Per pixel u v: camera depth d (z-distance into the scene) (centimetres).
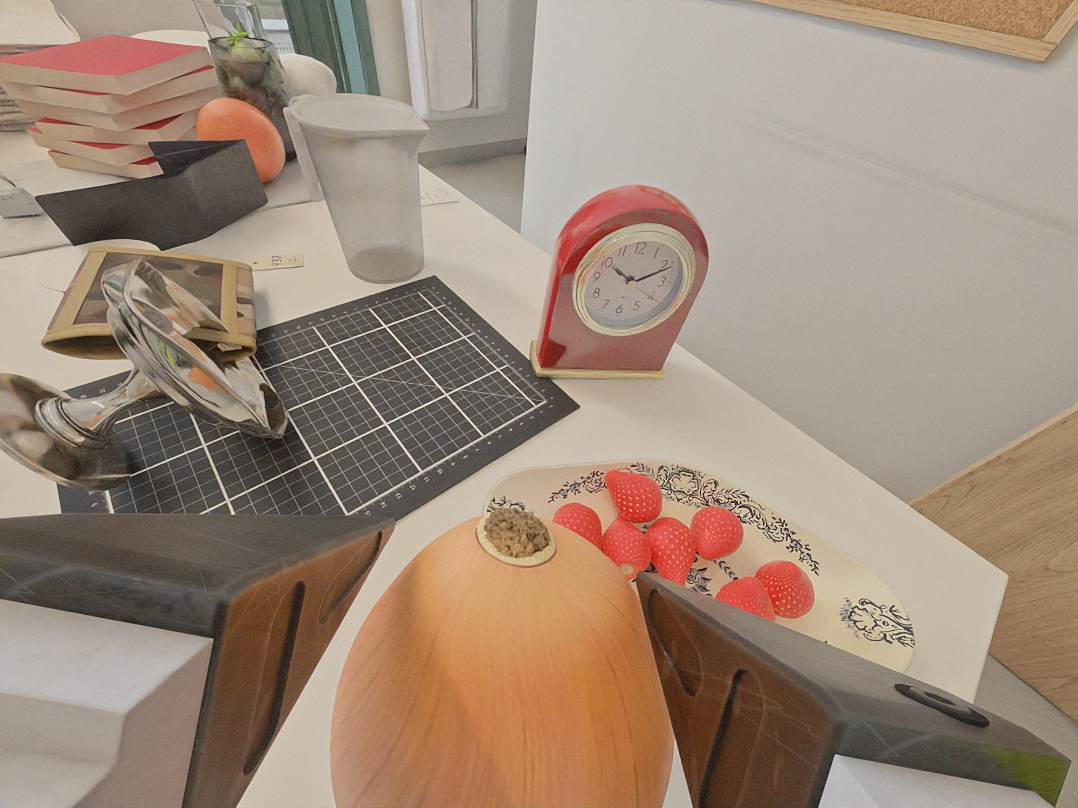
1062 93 73.8
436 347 34.5
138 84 43.0
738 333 142.4
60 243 37.8
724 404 34.5
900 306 105.1
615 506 23.9
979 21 76.4
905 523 28.7
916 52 84.5
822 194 107.0
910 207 95.5
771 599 21.1
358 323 35.4
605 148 149.8
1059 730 101.4
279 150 47.3
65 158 46.2
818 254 113.7
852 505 29.2
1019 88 77.0
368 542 7.6
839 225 107.2
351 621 20.8
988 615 25.0
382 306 37.3
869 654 20.3
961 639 23.9
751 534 24.8
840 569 23.0
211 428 26.9
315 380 30.6
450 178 277.4
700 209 133.2
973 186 86.7
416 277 41.4
